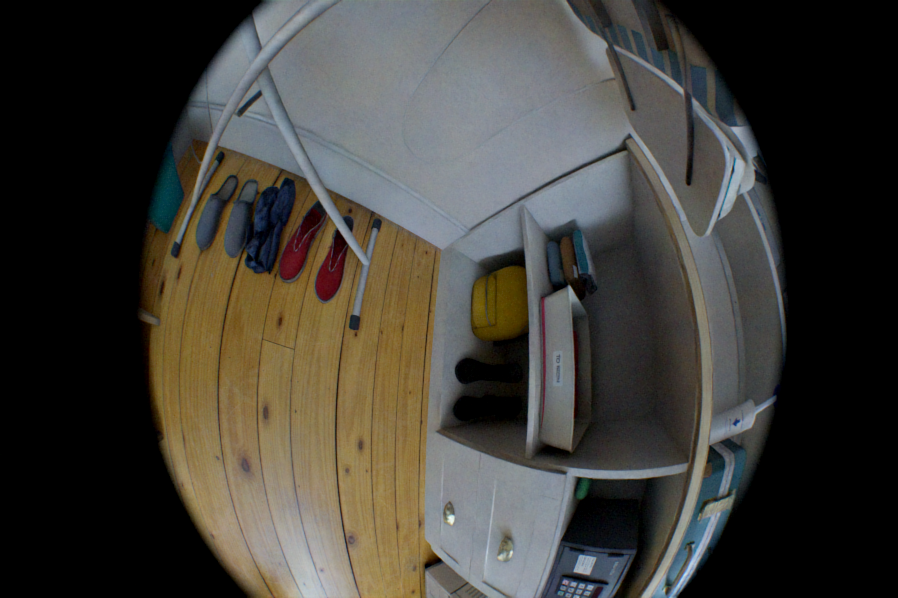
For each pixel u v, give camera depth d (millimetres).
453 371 742
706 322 130
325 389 464
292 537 187
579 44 140
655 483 234
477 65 249
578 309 594
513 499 357
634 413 480
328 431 436
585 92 240
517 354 994
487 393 865
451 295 800
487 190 603
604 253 725
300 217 458
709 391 99
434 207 676
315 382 445
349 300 574
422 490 611
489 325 768
